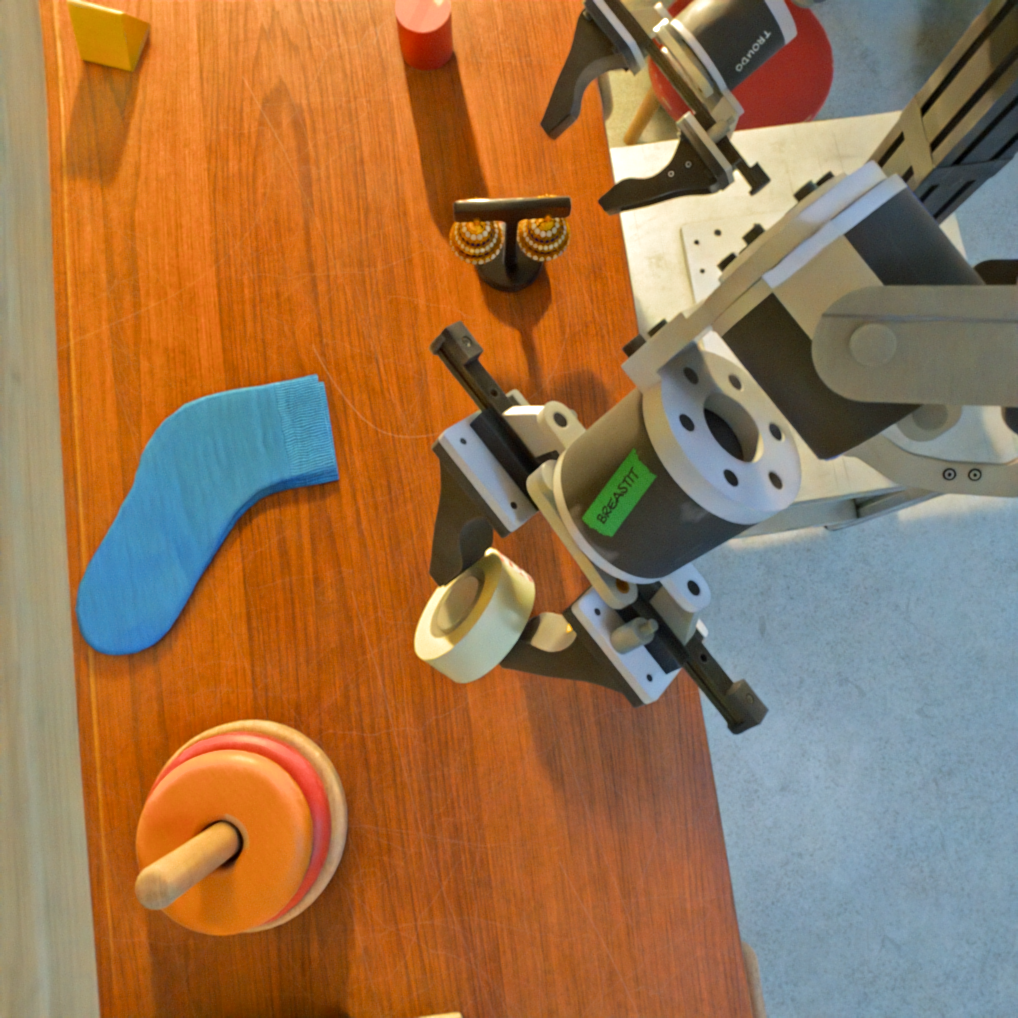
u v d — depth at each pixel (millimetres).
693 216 974
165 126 634
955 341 171
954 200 683
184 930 551
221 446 594
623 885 556
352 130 634
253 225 622
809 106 1184
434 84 639
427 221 623
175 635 579
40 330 184
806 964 1301
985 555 1393
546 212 540
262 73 641
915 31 1532
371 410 602
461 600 366
